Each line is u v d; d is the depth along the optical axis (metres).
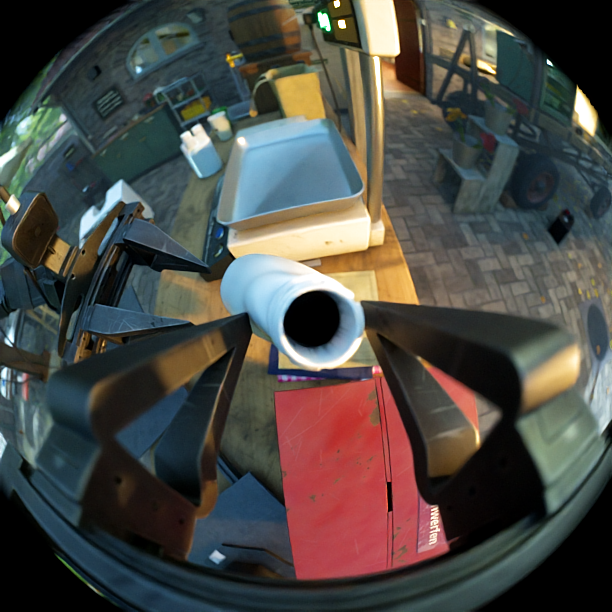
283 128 0.483
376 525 0.131
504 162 0.933
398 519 0.129
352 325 0.074
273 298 0.086
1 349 0.147
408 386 0.062
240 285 0.106
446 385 0.167
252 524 0.276
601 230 0.982
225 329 0.076
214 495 0.053
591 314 0.848
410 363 0.069
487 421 0.922
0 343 0.148
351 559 0.118
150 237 0.147
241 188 0.448
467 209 1.394
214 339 0.068
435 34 1.117
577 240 1.093
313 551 0.128
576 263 1.036
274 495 0.317
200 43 1.368
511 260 1.220
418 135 1.905
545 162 0.812
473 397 0.157
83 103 1.345
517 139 0.948
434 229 1.426
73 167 2.275
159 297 0.523
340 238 0.416
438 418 0.053
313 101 0.539
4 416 1.370
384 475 0.150
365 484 0.149
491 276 1.219
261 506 0.290
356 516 0.138
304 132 0.494
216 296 0.487
